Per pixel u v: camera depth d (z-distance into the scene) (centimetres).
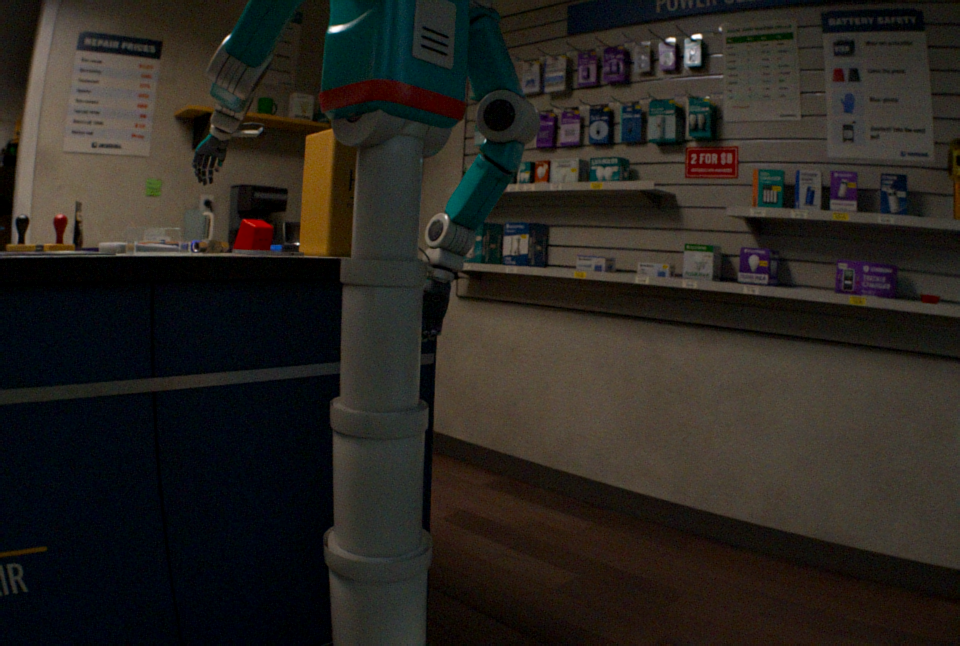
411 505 88.9
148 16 250.9
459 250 102.3
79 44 229.4
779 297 194.5
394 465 86.3
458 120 89.0
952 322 154.7
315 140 127.5
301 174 326.4
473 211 99.2
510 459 278.4
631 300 233.3
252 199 278.6
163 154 270.2
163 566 100.1
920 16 150.7
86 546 89.4
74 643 86.8
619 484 241.4
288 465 118.3
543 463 266.5
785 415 195.9
